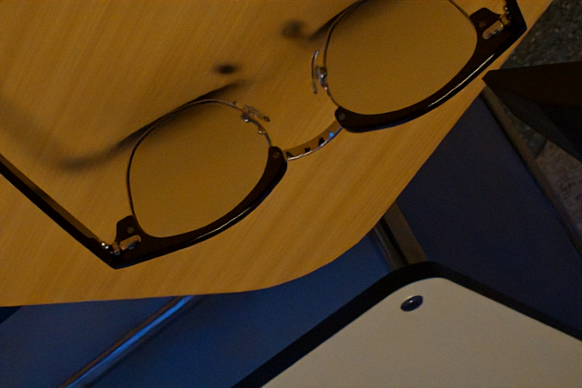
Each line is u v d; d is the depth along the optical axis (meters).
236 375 0.663
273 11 0.415
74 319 0.732
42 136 0.419
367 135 0.493
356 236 0.550
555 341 0.729
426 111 0.410
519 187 0.956
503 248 0.803
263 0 0.409
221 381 0.667
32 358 0.741
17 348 0.749
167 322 0.666
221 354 0.671
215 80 0.431
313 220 0.526
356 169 0.509
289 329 0.653
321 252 0.549
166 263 0.508
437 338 0.663
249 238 0.518
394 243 0.630
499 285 0.742
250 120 0.417
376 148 0.502
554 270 0.876
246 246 0.522
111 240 0.481
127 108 0.425
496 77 0.176
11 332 0.755
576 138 0.168
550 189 1.013
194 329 0.685
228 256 0.522
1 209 0.441
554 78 0.164
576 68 0.162
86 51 0.396
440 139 0.516
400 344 0.651
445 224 0.732
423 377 0.696
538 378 0.765
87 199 0.455
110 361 0.677
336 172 0.505
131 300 0.713
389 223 0.637
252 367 0.659
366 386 0.675
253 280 0.545
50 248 0.470
